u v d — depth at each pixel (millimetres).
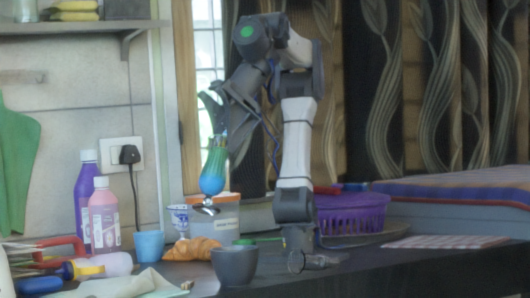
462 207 2459
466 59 2880
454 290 2092
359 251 2234
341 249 2290
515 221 2336
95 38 2488
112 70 2518
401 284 2024
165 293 1864
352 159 2818
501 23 2935
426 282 2054
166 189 2635
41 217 2472
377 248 2259
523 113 2973
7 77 2392
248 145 2553
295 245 2149
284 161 2147
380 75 2757
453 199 2476
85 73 2486
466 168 2932
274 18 1938
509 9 2925
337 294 1951
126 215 2579
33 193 2456
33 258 2186
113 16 2441
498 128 2988
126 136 2556
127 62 2535
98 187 2292
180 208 2580
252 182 2565
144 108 2571
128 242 2590
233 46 2520
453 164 2873
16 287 1995
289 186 2130
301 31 2637
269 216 2794
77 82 2478
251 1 2508
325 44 2657
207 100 1958
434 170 2911
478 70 2886
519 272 2175
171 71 2600
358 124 2790
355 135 2802
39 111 2443
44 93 2442
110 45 2509
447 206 2499
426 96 2896
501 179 2517
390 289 2012
